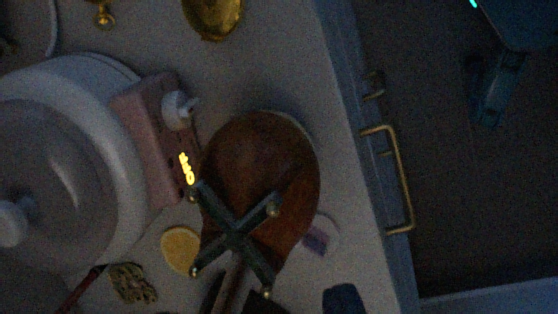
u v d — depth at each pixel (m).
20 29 0.316
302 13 0.265
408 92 1.106
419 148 1.161
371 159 0.455
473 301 1.203
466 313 1.177
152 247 0.377
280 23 0.270
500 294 1.185
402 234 0.748
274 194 0.204
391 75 1.098
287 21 0.269
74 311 0.443
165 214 0.357
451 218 1.225
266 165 0.226
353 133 0.299
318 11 0.266
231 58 0.287
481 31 1.006
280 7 0.266
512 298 1.157
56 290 0.428
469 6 0.990
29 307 0.396
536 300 1.121
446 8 1.004
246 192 0.223
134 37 0.297
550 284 1.146
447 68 1.059
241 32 0.279
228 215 0.217
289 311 0.370
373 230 0.317
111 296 0.417
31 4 0.305
